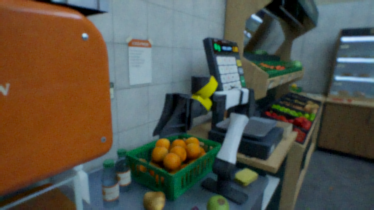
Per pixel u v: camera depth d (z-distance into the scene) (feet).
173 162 2.837
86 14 1.297
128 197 2.752
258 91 5.187
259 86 5.151
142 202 2.664
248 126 4.023
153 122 3.836
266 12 6.455
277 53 9.618
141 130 3.623
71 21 0.973
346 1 10.269
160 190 2.809
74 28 0.989
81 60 1.041
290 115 6.805
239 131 2.799
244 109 2.797
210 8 4.753
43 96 0.930
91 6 1.067
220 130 3.962
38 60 0.892
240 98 2.614
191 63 4.500
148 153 3.772
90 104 1.118
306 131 5.651
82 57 1.043
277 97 10.992
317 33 11.203
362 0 9.913
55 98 0.972
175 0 3.780
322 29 11.042
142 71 3.408
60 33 0.944
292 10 8.635
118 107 3.157
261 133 3.659
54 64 0.945
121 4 2.912
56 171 1.039
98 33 1.102
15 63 0.830
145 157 3.726
